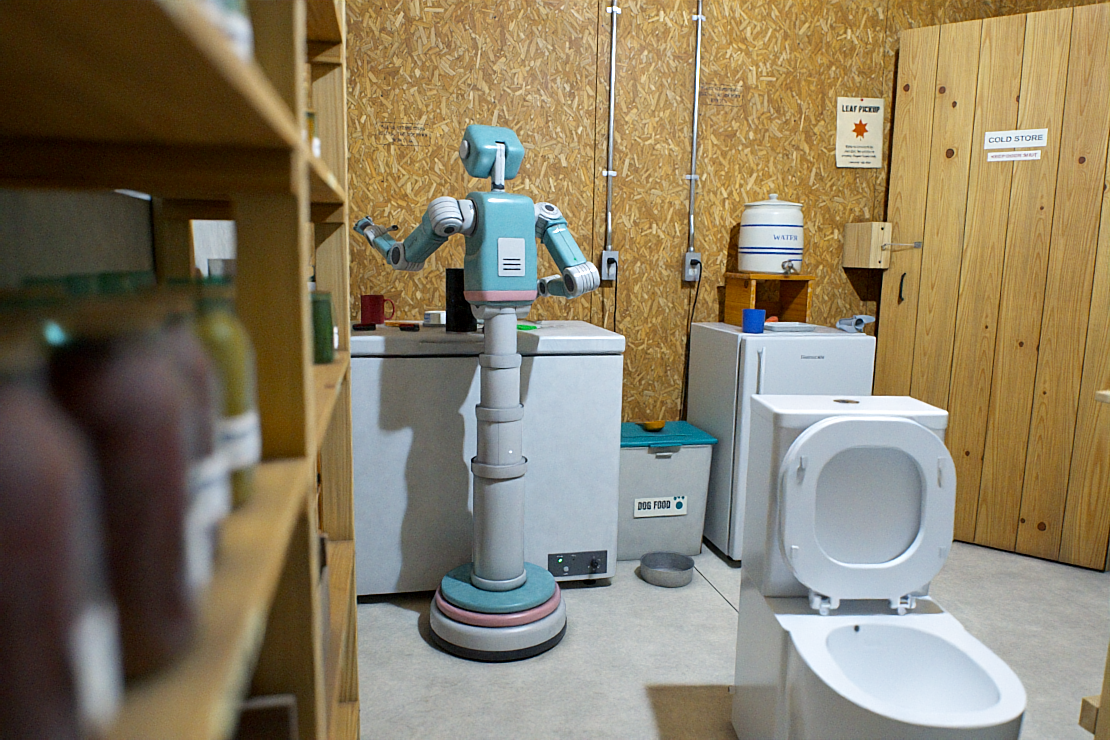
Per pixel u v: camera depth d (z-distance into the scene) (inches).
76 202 42.92
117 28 12.27
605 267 116.72
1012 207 109.55
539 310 117.54
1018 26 106.50
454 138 111.03
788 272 110.01
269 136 24.15
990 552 115.27
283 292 28.45
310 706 31.11
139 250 54.02
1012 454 113.03
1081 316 105.85
